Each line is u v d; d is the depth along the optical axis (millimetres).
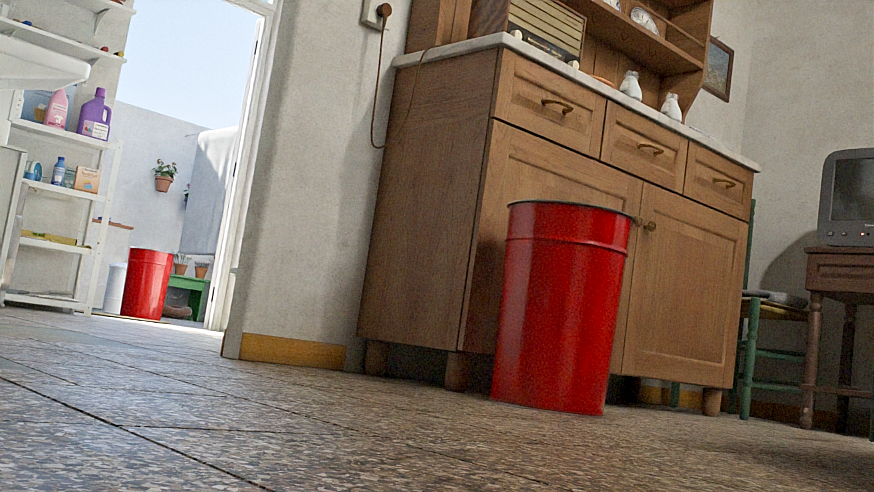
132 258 5819
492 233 2230
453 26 2717
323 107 2400
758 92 3981
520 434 1254
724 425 2509
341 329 2450
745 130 3994
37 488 480
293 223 2338
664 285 2778
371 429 1031
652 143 2734
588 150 2499
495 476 786
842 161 3205
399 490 641
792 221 3748
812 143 3746
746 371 3190
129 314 5765
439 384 2494
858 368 3435
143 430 757
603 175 2549
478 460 884
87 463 572
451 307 2210
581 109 2488
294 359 2335
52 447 611
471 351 2183
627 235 2020
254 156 5454
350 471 696
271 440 810
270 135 2318
